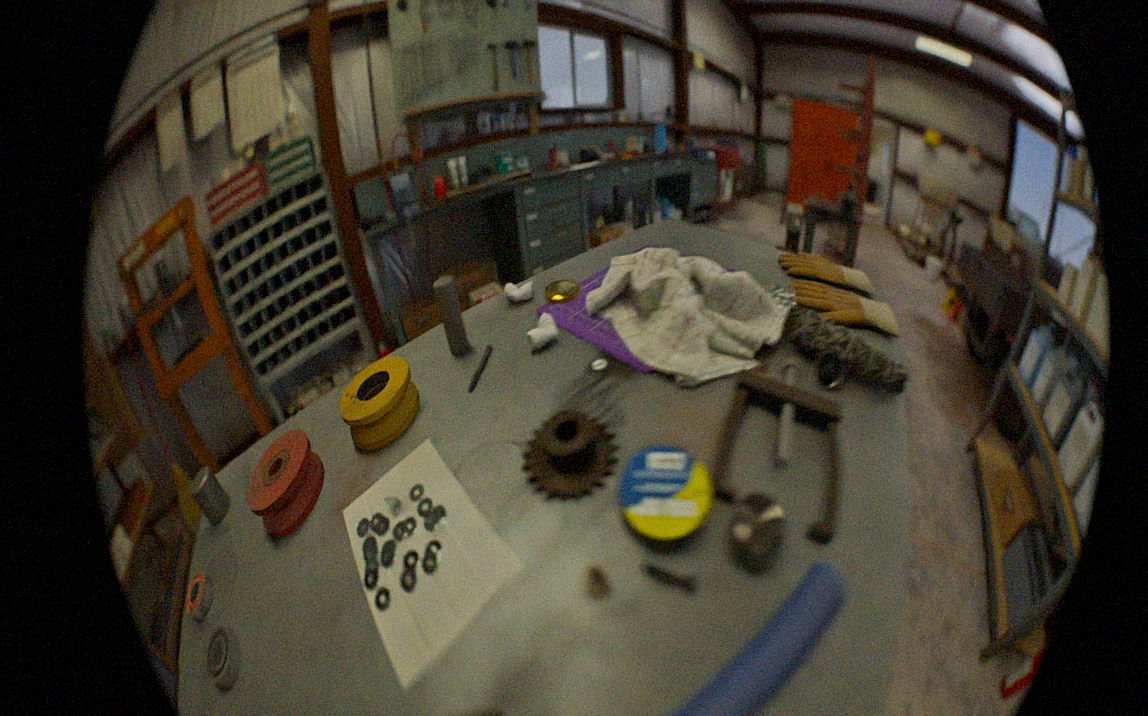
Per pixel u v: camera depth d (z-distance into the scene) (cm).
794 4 360.6
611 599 17.9
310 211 131.1
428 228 218.2
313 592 14.9
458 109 183.4
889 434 23.0
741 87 552.9
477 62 179.5
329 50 104.6
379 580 17.5
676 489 22.0
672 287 39.2
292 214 121.5
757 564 16.8
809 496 21.0
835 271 51.4
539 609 17.5
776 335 37.1
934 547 60.6
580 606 17.6
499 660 14.6
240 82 64.0
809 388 31.0
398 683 12.0
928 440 99.1
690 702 10.8
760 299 39.3
